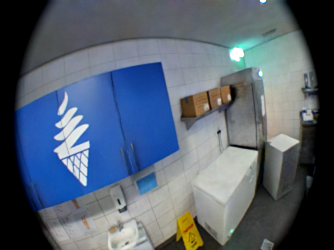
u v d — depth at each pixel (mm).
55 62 725
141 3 691
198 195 1336
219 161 1590
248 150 1489
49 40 500
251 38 1684
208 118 1696
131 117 822
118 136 774
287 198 988
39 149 461
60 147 555
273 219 907
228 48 2125
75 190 591
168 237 1344
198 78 1605
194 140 1552
